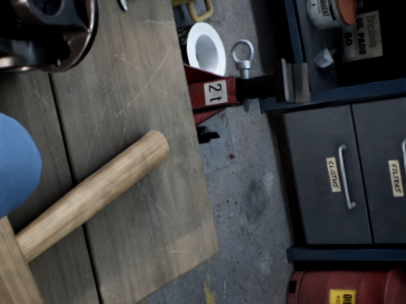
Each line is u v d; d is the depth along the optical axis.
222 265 2.189
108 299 0.605
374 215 2.349
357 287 2.385
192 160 0.733
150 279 0.656
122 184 0.589
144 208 0.658
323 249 2.489
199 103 1.012
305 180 2.469
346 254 2.434
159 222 0.676
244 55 2.428
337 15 2.342
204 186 0.748
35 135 0.550
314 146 2.418
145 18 0.685
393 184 2.285
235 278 2.248
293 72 0.966
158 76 0.695
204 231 0.741
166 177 0.692
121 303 0.619
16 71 0.490
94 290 0.591
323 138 2.391
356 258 2.415
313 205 2.473
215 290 2.143
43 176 0.553
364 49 2.578
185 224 0.712
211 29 1.214
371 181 2.327
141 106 0.668
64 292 0.561
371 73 2.905
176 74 0.722
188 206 0.720
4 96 0.527
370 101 2.268
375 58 2.597
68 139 0.581
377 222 2.348
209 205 0.753
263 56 2.548
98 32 0.624
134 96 0.660
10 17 0.463
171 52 0.718
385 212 2.324
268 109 2.480
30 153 0.098
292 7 2.339
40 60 0.469
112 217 0.618
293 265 2.606
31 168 0.098
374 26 2.551
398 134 2.237
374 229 2.360
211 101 0.999
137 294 0.638
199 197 0.738
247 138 2.394
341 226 2.429
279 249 2.522
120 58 0.647
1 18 0.463
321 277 2.500
